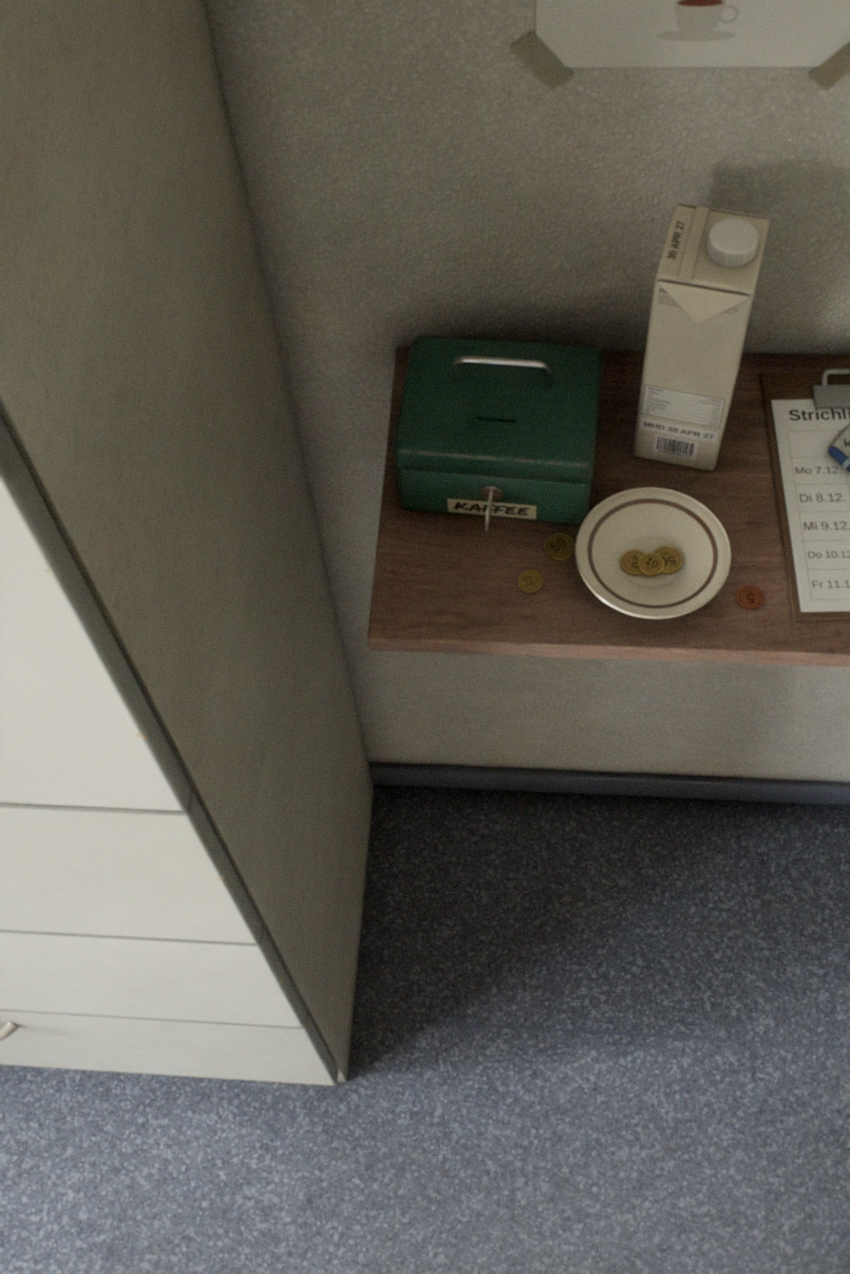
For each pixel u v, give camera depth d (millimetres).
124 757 832
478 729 1828
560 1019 1809
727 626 1011
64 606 671
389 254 1074
